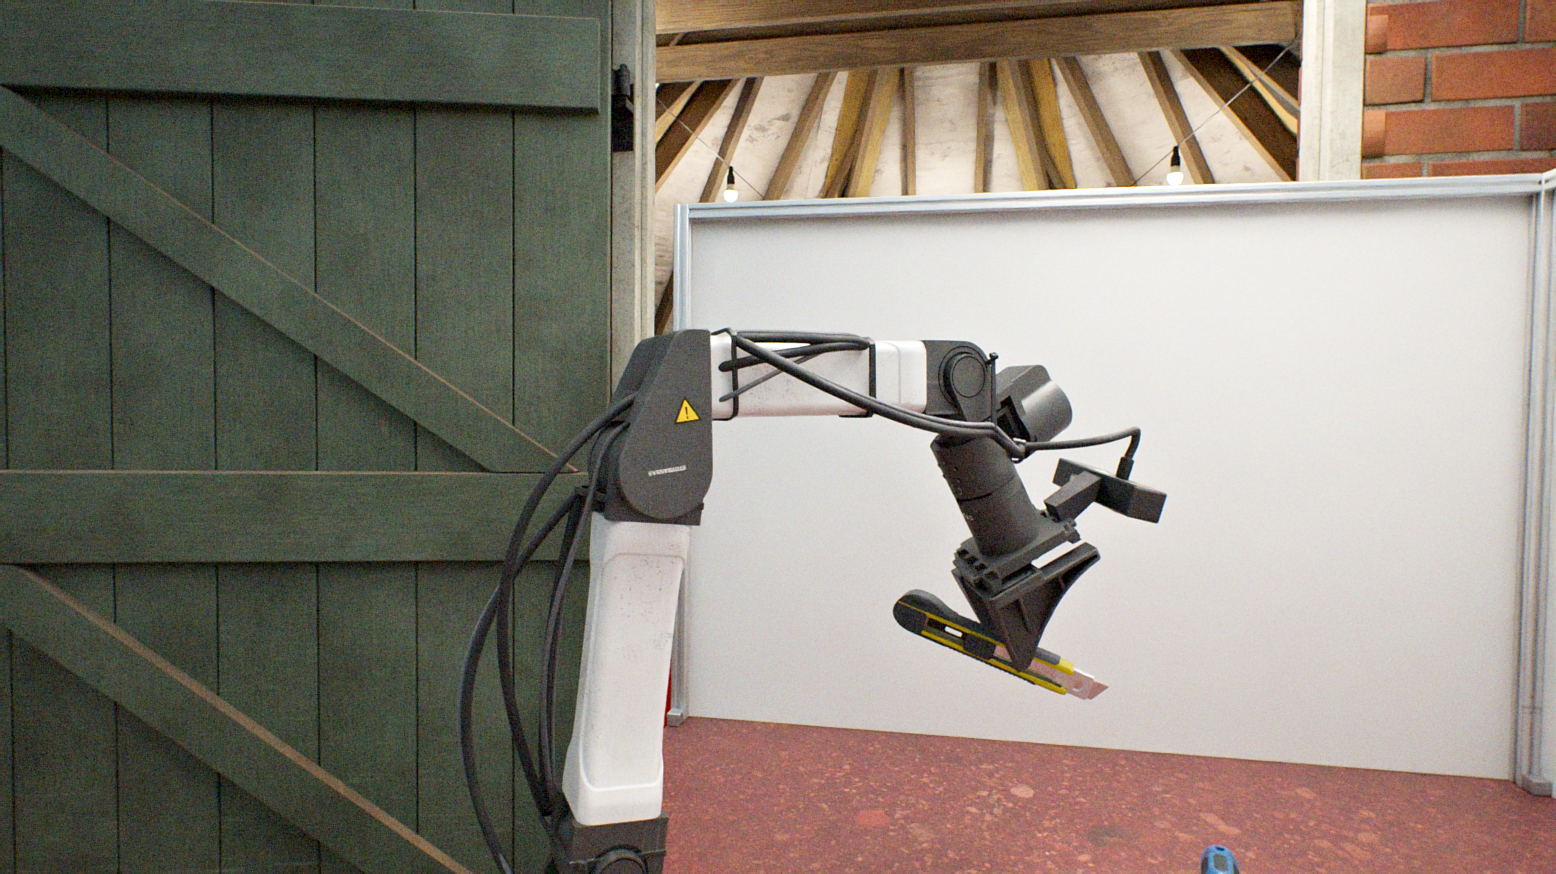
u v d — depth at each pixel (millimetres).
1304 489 985
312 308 1231
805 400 581
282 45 1215
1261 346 989
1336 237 971
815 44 3004
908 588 1071
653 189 1446
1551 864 777
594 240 1285
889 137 4800
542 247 1279
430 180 1262
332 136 1248
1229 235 992
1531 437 927
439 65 1234
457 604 1285
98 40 1194
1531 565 928
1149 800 897
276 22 1213
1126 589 1024
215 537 1229
